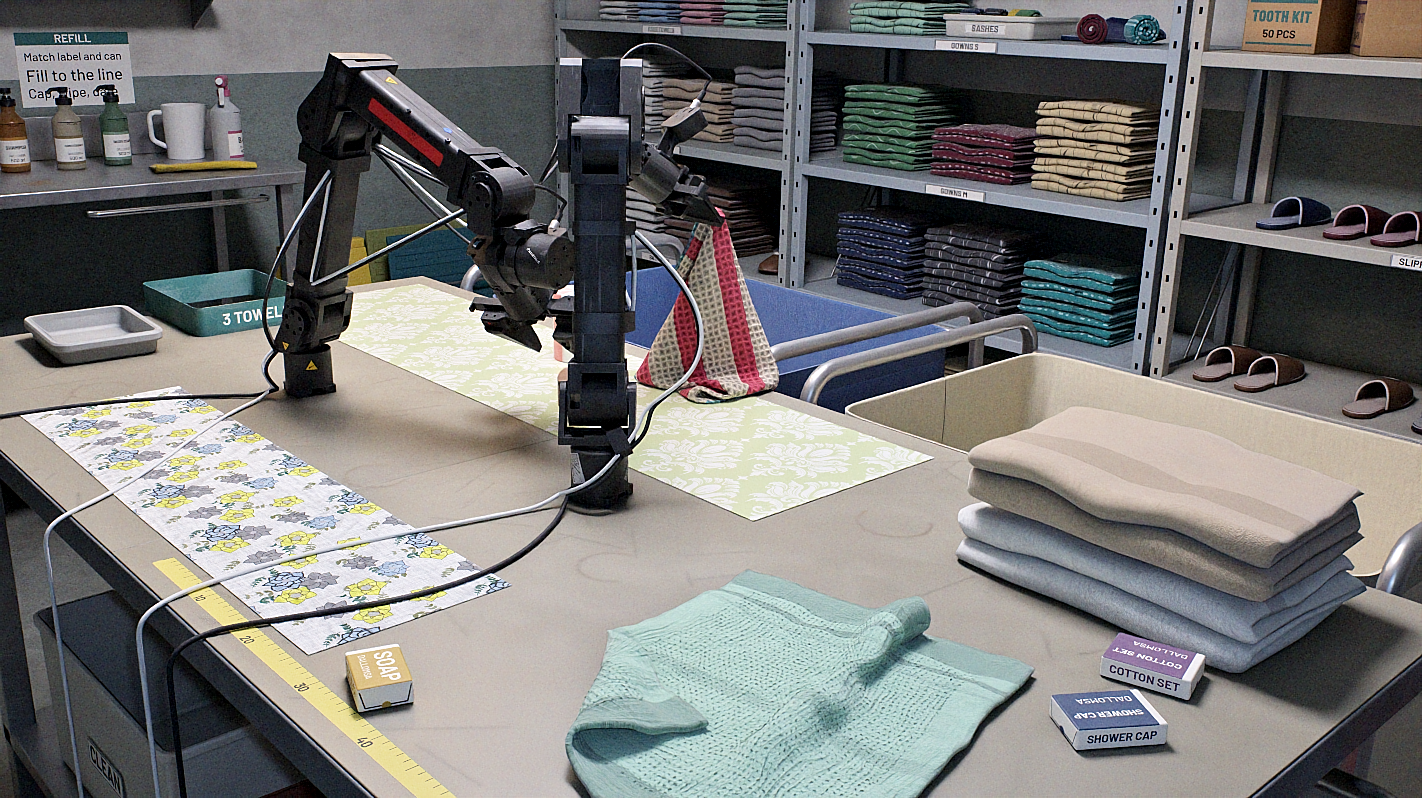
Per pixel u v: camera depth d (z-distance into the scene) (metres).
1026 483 1.168
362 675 0.979
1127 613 1.100
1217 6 3.303
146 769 1.612
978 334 2.014
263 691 0.994
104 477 1.410
